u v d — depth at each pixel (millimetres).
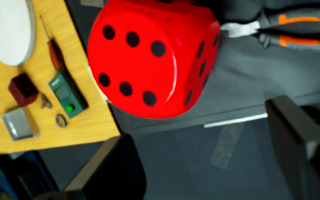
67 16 600
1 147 1006
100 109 658
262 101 474
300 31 403
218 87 503
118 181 76
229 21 450
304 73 423
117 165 79
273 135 82
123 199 76
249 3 424
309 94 435
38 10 636
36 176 2428
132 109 400
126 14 347
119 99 404
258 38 424
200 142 1667
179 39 338
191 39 344
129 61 372
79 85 661
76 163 2328
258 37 423
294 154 56
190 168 1776
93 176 65
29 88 729
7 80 807
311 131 54
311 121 58
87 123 698
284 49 425
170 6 372
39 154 2577
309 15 365
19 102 725
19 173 2325
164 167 1874
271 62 443
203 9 398
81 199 61
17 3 631
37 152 2581
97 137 701
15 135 895
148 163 1927
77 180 65
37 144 855
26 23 640
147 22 338
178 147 1755
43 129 805
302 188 53
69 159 2355
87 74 636
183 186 1864
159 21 336
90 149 2161
